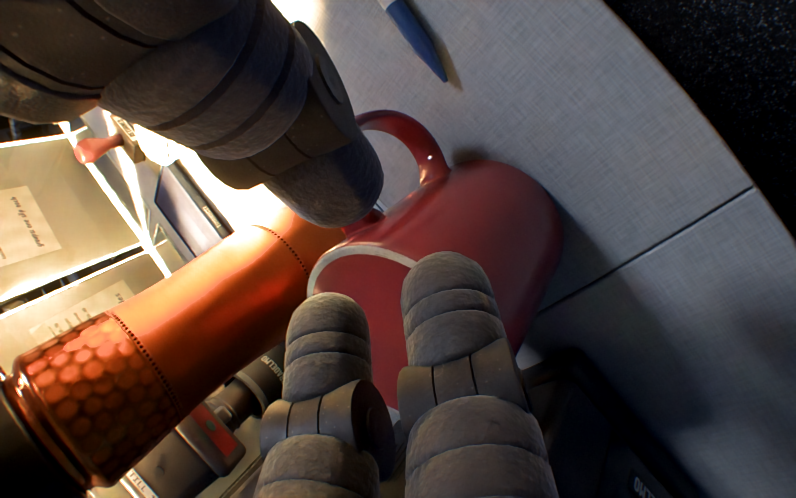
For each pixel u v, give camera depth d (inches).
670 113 5.57
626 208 6.65
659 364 7.55
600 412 7.55
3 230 14.04
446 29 6.89
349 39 8.01
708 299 6.45
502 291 5.10
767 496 7.32
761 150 27.51
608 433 7.30
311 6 8.07
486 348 2.82
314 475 2.45
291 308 8.71
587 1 5.47
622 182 6.49
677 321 6.96
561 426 6.71
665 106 5.57
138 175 16.26
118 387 5.78
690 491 7.86
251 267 8.23
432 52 6.97
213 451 9.86
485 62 6.82
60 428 4.98
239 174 2.74
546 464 2.15
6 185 15.24
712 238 6.00
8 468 4.45
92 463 5.25
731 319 6.34
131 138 14.31
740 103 26.98
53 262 14.90
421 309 3.18
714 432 7.44
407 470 2.37
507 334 5.00
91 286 15.67
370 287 5.46
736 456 7.36
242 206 12.79
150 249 18.78
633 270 7.06
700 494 8.30
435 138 8.08
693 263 6.36
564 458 6.33
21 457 4.59
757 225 5.50
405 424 2.65
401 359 5.83
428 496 2.00
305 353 3.37
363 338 3.65
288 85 2.16
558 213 7.34
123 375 5.91
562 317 8.37
